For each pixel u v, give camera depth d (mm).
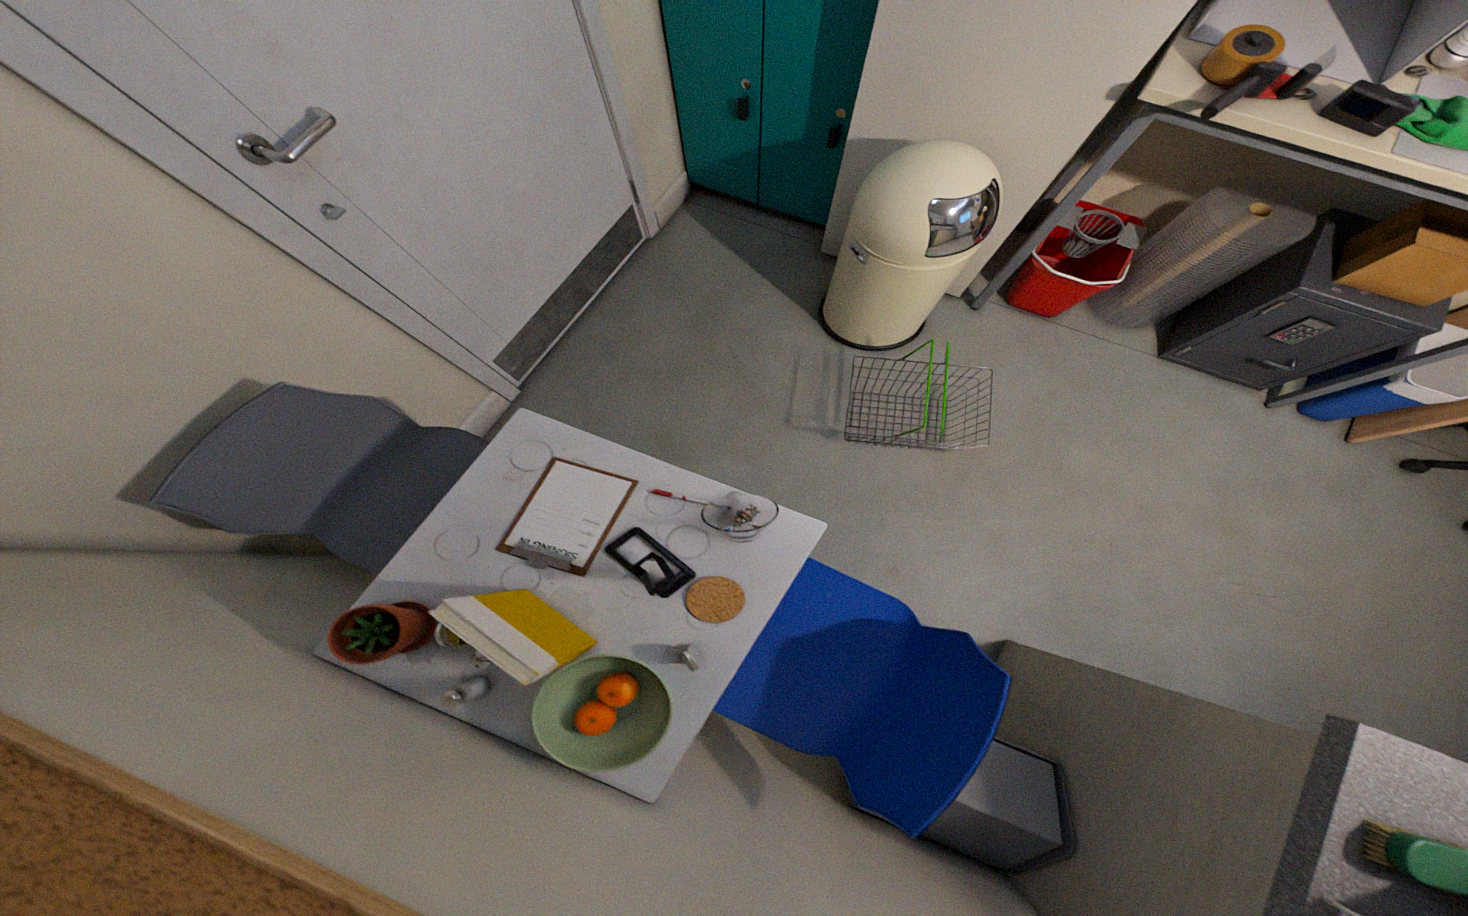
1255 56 927
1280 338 1520
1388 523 1668
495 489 911
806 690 1095
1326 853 631
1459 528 1667
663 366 1783
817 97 1392
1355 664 1549
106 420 816
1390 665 1550
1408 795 650
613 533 893
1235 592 1602
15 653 585
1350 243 1369
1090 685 1137
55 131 614
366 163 934
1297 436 1745
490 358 1537
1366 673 1543
